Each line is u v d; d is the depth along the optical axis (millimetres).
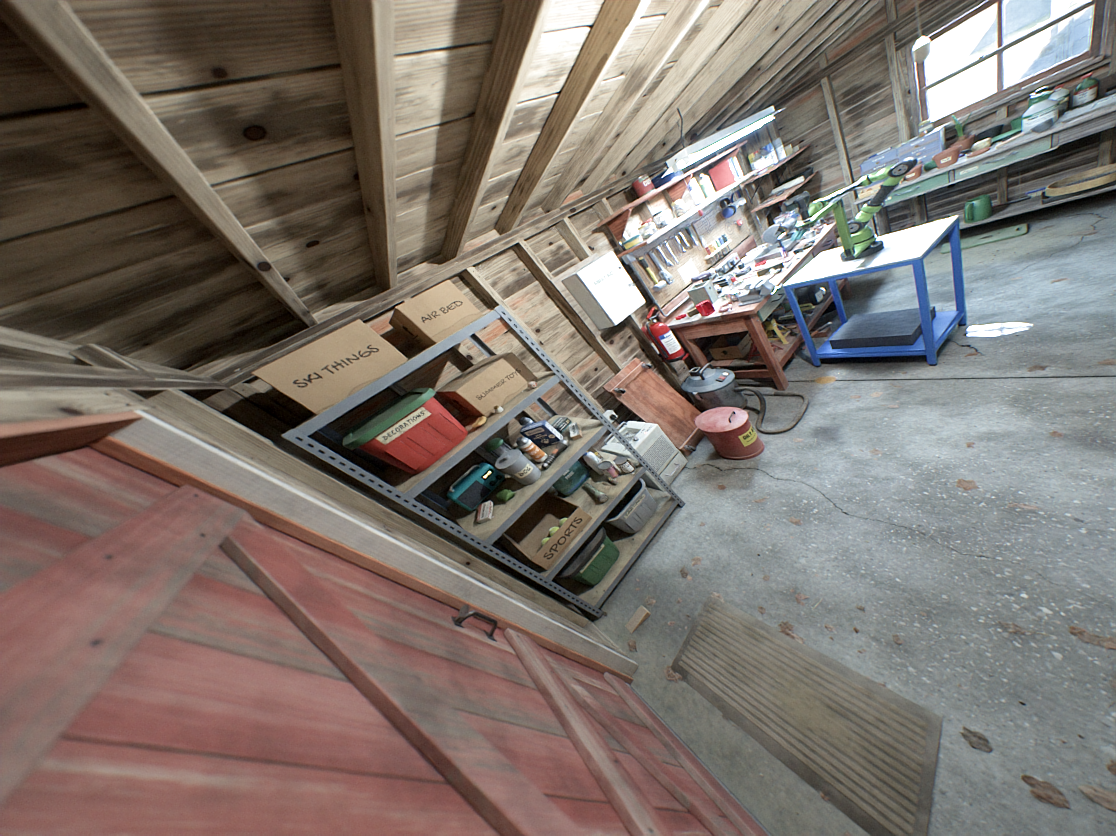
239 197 671
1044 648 857
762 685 1055
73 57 333
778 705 1001
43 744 203
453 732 429
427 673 536
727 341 2624
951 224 1561
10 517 336
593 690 947
